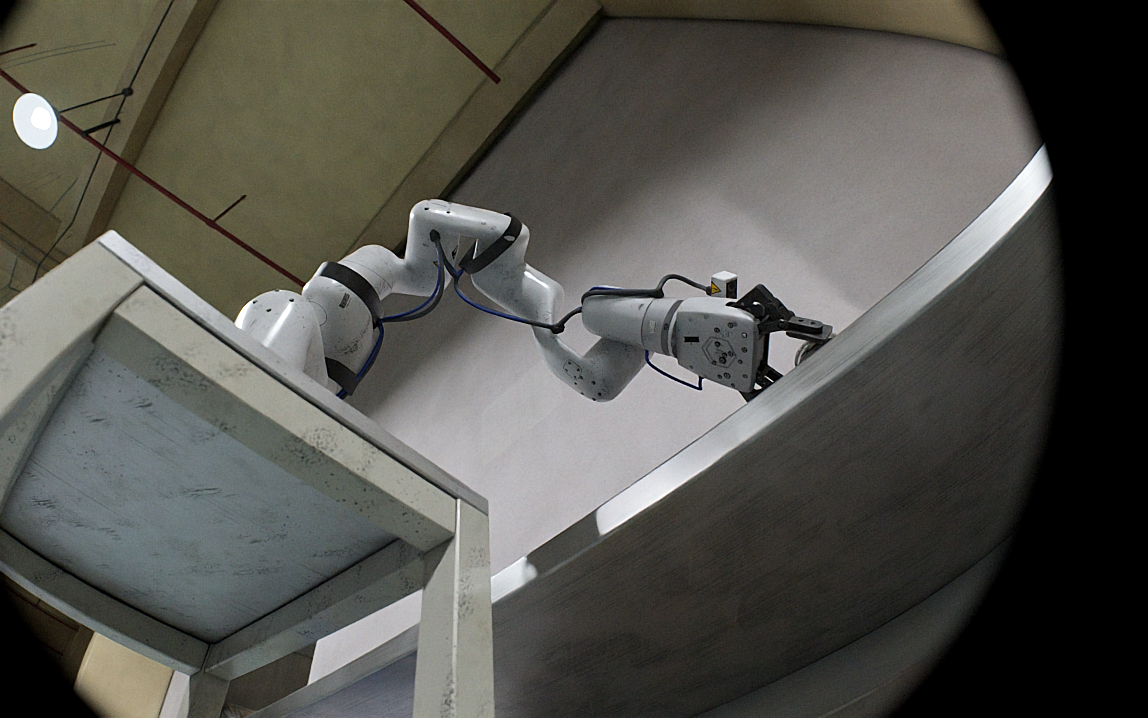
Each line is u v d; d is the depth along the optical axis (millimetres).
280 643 414
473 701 251
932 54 1236
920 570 520
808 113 1567
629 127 2745
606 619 515
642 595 492
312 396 307
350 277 681
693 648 571
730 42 2348
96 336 241
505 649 545
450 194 6048
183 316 267
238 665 443
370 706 637
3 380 170
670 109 2453
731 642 570
